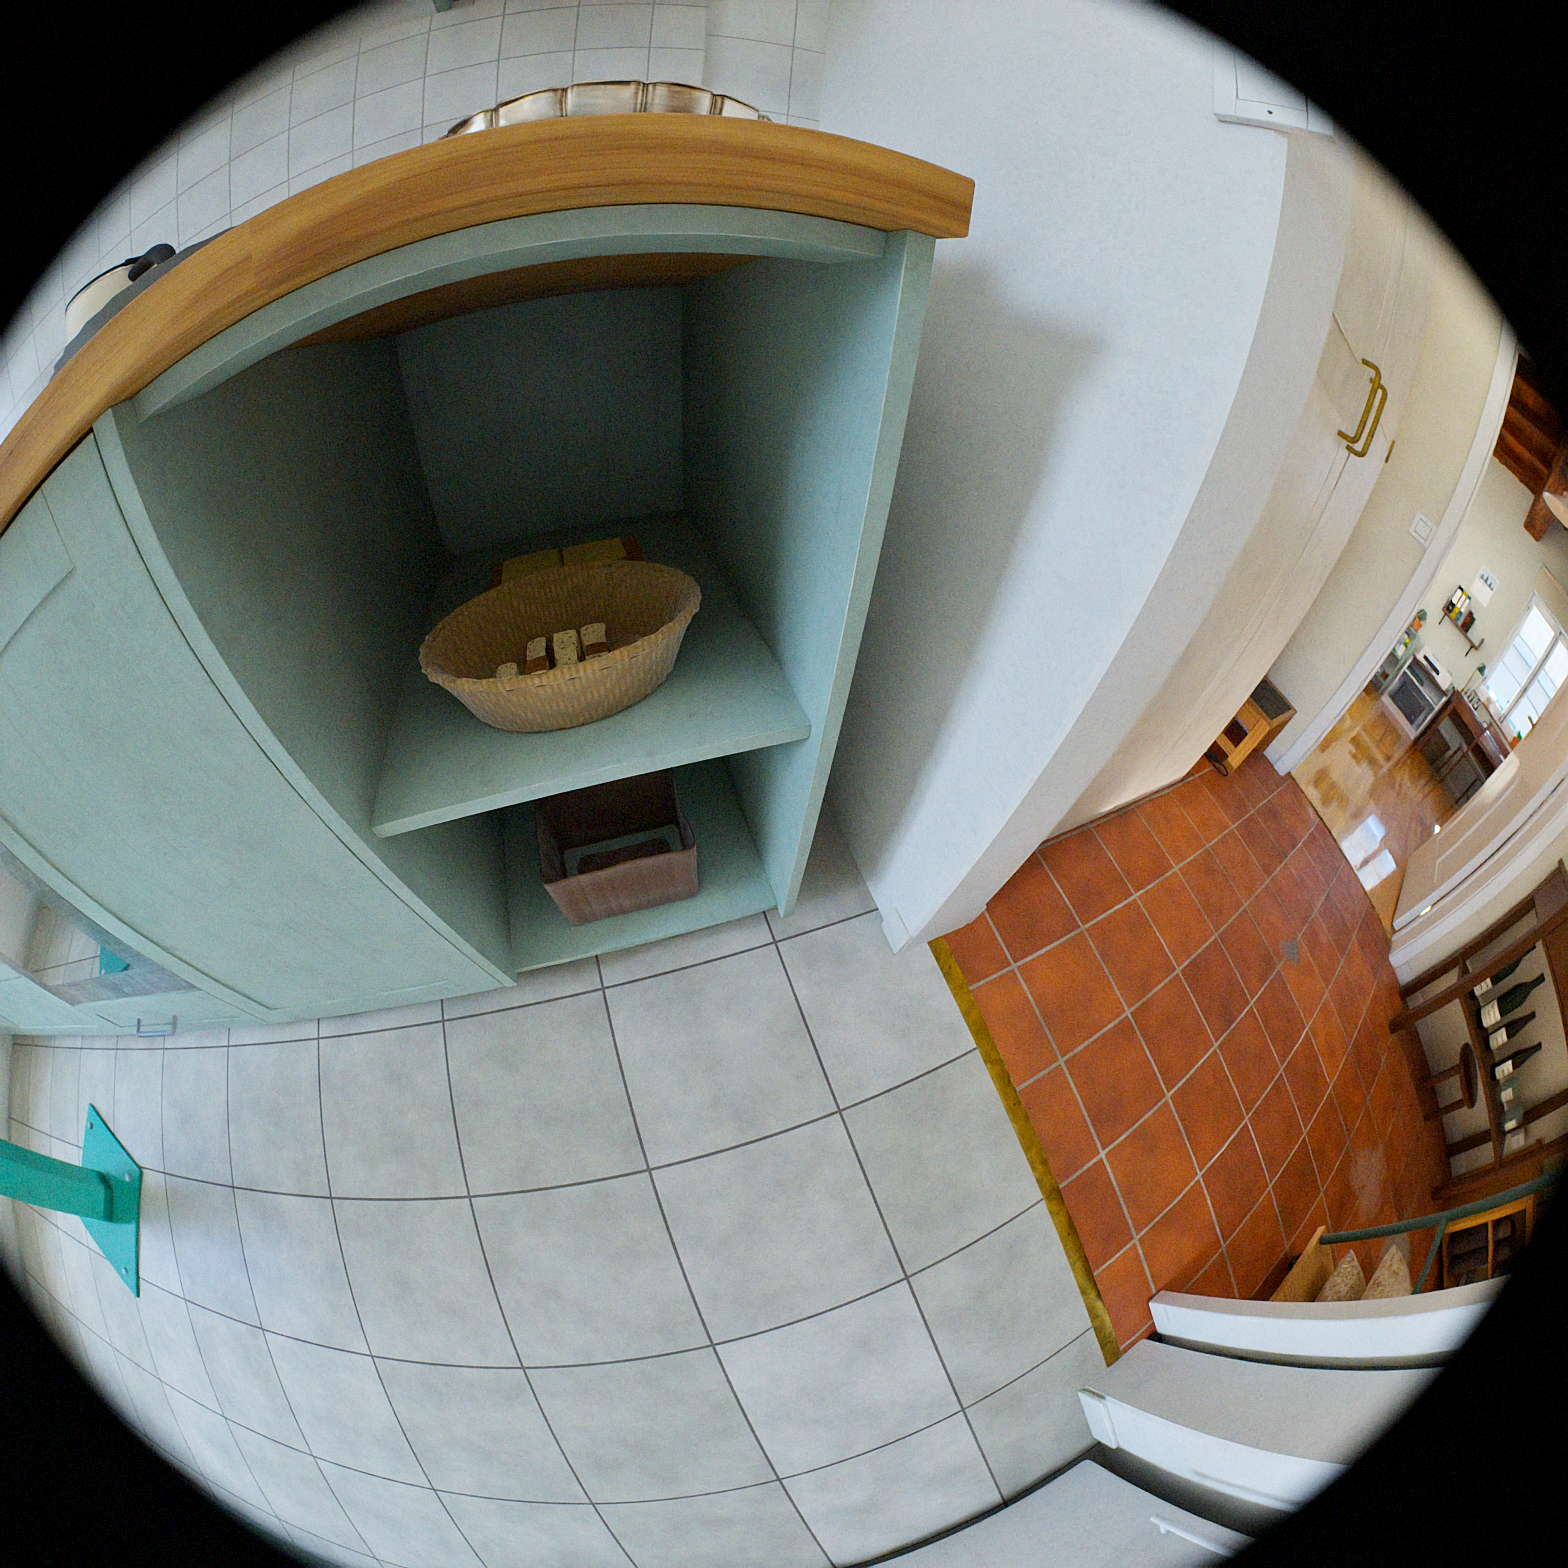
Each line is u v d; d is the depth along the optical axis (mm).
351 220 52
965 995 771
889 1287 482
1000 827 515
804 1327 444
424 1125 574
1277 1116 547
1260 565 430
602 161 74
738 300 323
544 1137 599
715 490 557
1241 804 1095
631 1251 507
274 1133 482
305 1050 596
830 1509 204
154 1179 286
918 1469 250
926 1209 558
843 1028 739
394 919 430
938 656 544
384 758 399
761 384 344
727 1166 600
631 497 711
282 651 241
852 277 184
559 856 763
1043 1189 558
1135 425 218
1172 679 594
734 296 327
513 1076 650
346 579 338
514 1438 254
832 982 785
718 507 563
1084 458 273
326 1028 632
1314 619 926
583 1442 276
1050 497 321
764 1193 577
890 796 742
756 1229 543
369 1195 475
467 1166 549
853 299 193
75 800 142
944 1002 767
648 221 120
